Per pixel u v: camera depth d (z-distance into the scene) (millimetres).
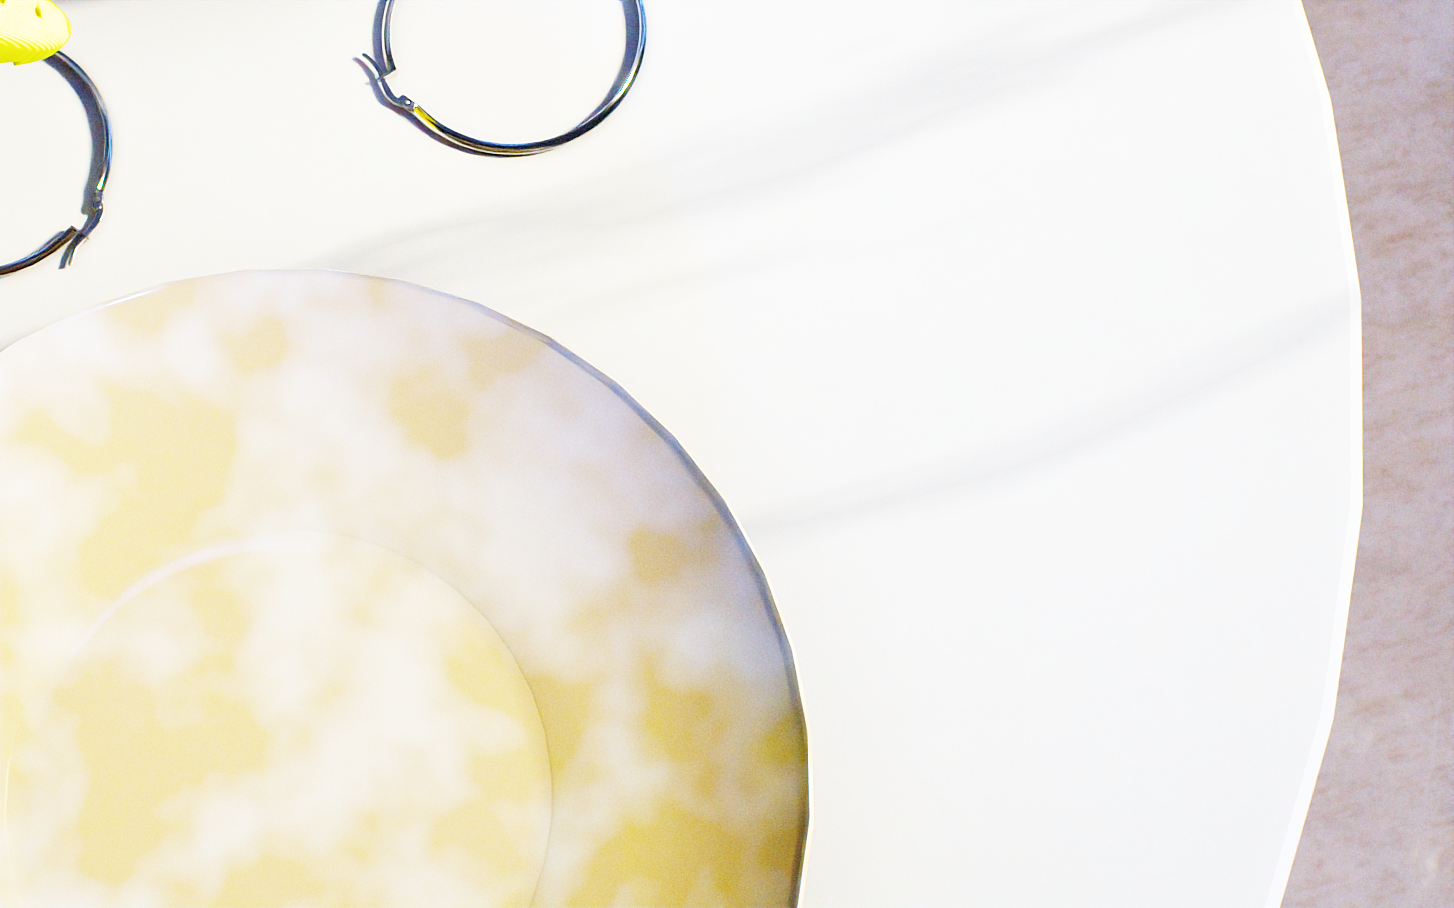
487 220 557
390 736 515
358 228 557
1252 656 516
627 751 506
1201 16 565
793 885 488
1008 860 505
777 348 544
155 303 535
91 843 510
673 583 513
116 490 529
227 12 576
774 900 488
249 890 506
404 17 574
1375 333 1295
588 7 572
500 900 503
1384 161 1326
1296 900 1202
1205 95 558
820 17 569
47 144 568
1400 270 1306
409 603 524
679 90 565
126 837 510
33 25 500
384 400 530
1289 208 548
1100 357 539
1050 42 564
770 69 565
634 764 505
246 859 508
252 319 534
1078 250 548
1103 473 531
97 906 506
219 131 567
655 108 564
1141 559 524
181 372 533
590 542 519
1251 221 548
